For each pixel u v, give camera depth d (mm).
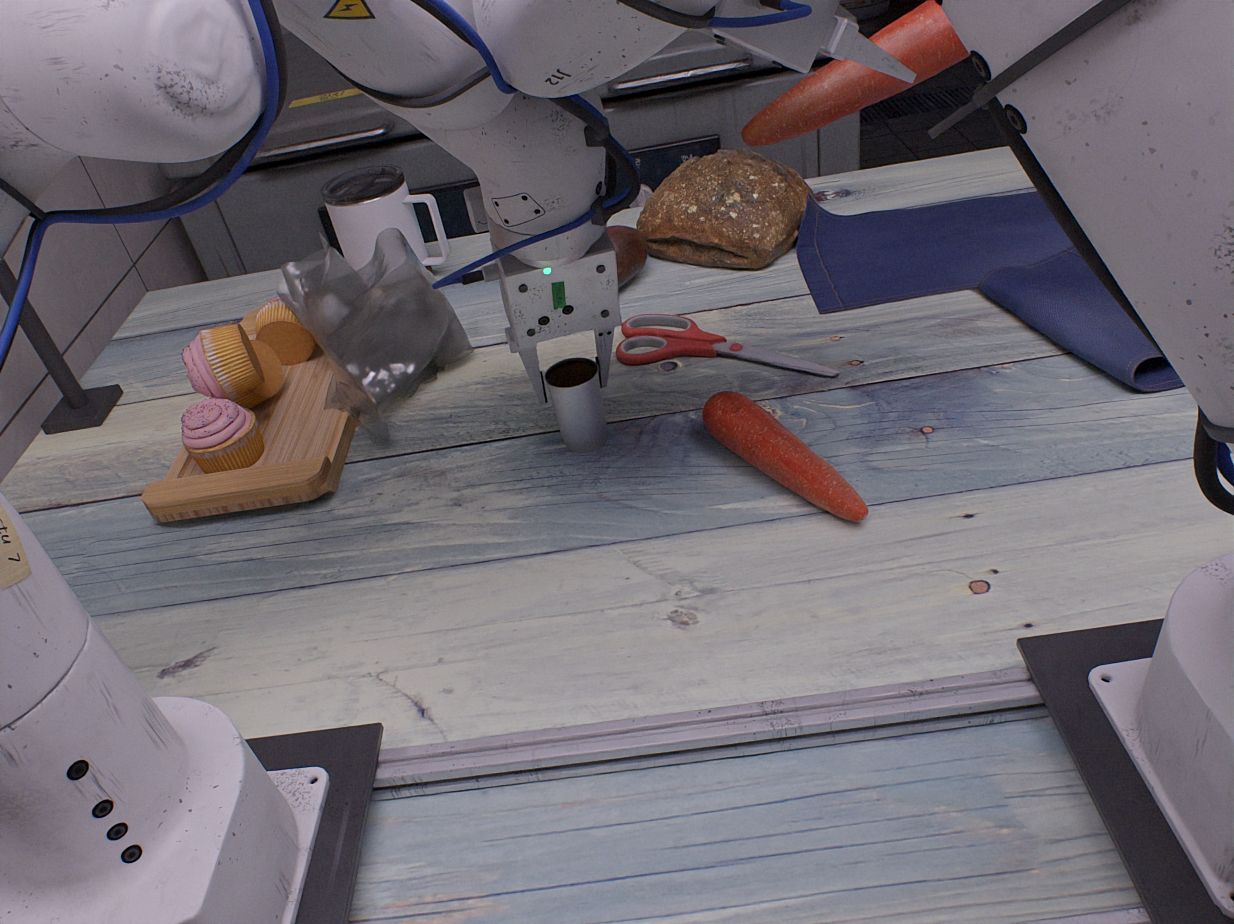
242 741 431
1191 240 195
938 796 458
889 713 477
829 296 852
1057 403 682
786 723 482
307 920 432
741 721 492
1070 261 828
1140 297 217
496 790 502
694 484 678
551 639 582
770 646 549
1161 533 567
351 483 749
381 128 1216
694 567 611
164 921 362
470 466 741
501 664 573
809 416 719
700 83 1278
